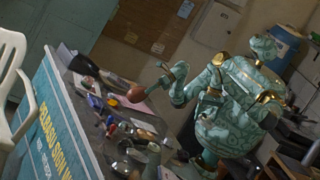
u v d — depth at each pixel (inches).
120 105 153.89
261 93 145.85
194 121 249.51
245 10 241.00
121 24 229.71
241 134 149.01
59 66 155.98
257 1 240.91
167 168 135.17
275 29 238.02
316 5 247.98
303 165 202.65
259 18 243.72
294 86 241.69
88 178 122.97
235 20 237.40
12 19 198.75
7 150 152.42
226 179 255.55
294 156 205.69
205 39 237.11
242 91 132.65
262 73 149.18
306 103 233.27
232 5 238.90
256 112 131.82
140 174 125.90
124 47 234.04
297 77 242.06
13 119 168.61
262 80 147.77
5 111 211.61
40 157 145.44
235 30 242.98
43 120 151.48
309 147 211.04
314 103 229.91
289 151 204.43
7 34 163.22
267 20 244.90
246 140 150.32
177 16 234.08
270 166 201.04
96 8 204.70
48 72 159.61
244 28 243.64
